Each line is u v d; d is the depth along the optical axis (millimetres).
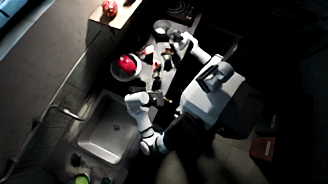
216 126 623
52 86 762
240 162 1686
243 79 581
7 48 494
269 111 1730
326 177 1092
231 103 543
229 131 555
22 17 548
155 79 1158
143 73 1177
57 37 672
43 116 732
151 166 1663
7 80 522
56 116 861
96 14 822
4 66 494
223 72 482
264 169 1654
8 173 625
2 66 487
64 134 995
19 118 630
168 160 1691
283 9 1515
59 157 939
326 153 1184
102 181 841
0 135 565
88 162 936
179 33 988
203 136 552
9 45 498
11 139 622
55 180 1101
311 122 1480
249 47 2278
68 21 694
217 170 1654
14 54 513
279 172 1639
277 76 2108
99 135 1150
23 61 558
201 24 2413
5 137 590
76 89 956
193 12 1335
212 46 2263
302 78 1880
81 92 1023
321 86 1530
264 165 1671
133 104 751
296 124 1502
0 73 489
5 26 504
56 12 611
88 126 1065
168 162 1683
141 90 793
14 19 524
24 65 568
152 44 1274
